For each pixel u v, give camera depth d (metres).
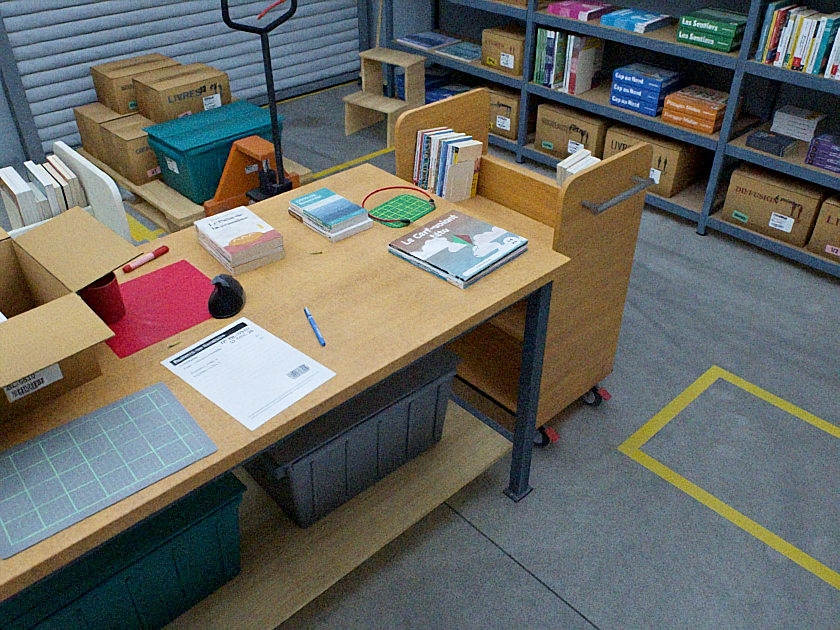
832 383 2.735
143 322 1.596
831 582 2.039
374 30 5.558
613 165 1.982
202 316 1.614
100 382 1.434
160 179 3.930
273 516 1.979
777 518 2.223
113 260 1.405
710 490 2.314
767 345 2.926
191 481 1.241
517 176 2.246
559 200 1.891
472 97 2.430
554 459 2.424
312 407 1.377
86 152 4.169
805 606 1.979
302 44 5.197
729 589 2.023
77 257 1.428
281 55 5.120
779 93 3.547
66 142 4.362
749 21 3.082
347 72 5.589
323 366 1.471
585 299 2.204
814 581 2.043
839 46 2.887
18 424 1.337
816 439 2.496
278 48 5.080
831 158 3.102
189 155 3.447
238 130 3.613
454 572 2.071
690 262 3.449
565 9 3.763
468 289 1.703
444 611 1.971
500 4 4.014
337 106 5.195
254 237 1.781
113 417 1.349
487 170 2.333
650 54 3.967
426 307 1.644
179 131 3.604
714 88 3.778
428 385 1.979
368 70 4.684
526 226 2.203
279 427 1.337
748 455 2.437
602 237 2.112
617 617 1.955
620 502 2.276
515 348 2.672
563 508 2.257
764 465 2.400
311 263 1.799
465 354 2.643
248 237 1.781
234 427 1.331
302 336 1.556
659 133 3.792
